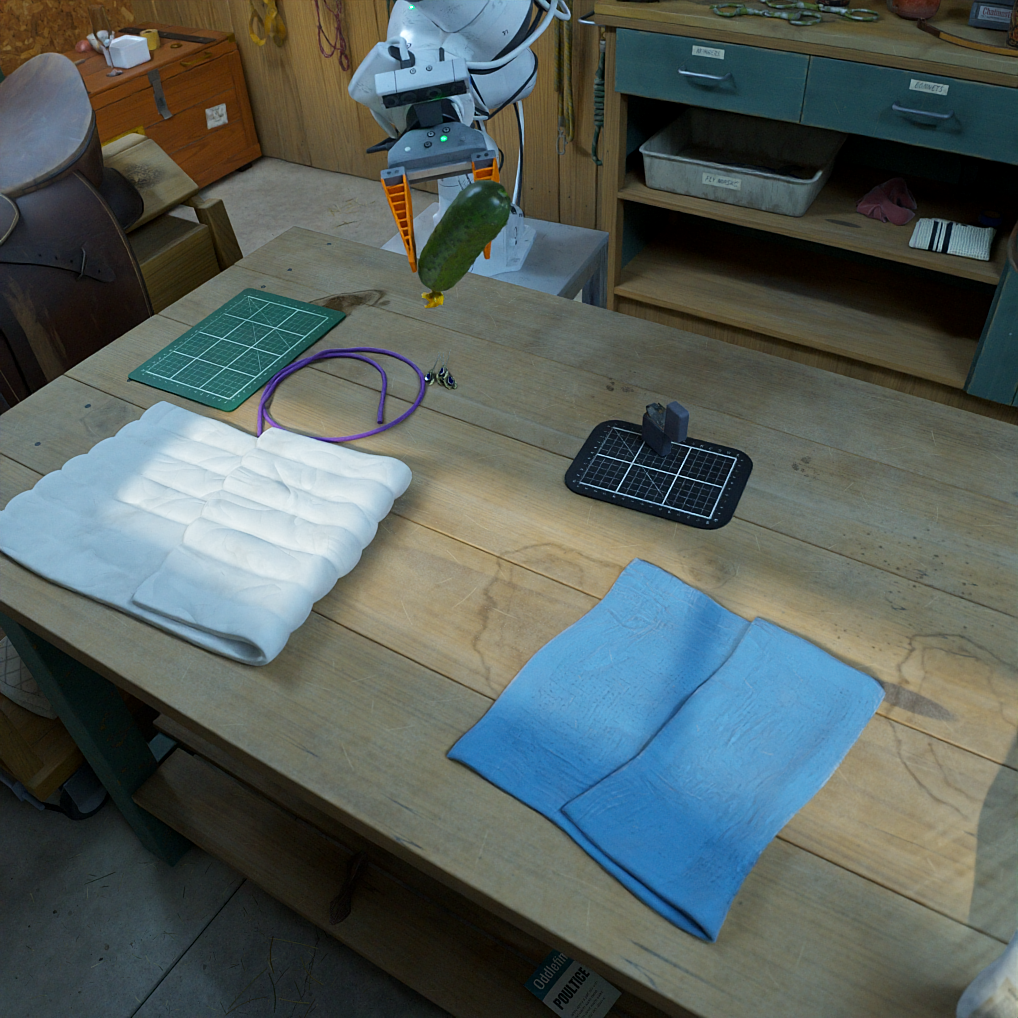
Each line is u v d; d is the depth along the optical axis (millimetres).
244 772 1389
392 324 1231
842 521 926
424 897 1475
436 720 776
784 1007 598
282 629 813
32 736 1525
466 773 739
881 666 795
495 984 1150
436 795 725
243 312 1265
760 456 1004
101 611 881
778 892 656
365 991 1371
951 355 2294
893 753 733
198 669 826
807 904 648
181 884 1505
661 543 915
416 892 1482
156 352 1209
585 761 737
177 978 1393
